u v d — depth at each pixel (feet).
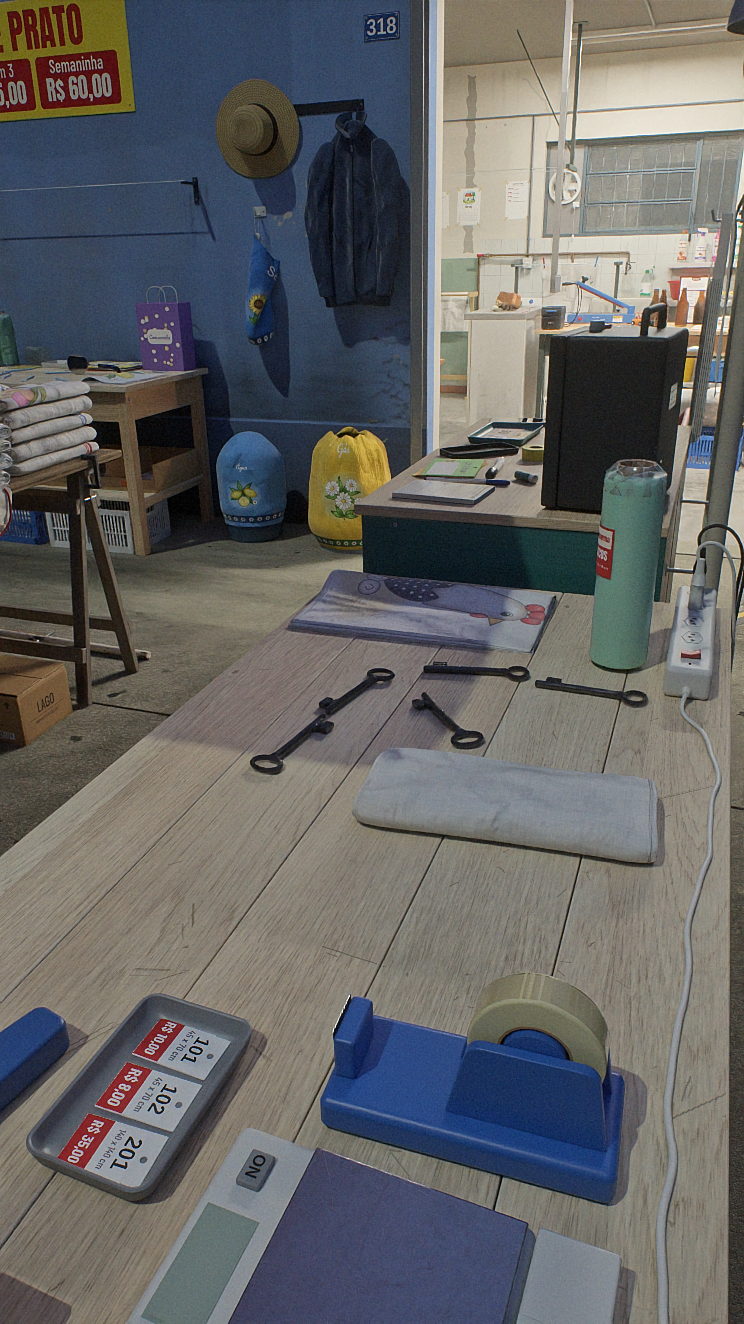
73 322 15.065
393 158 12.136
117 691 9.301
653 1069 1.881
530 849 2.584
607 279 26.250
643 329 4.263
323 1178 1.549
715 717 3.290
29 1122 1.795
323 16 12.009
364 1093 1.740
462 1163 1.676
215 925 2.316
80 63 13.349
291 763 3.053
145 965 2.189
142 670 9.767
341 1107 1.722
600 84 24.470
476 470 5.542
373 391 13.753
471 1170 1.681
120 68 13.177
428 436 13.793
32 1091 1.862
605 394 4.372
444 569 4.902
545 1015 1.579
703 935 2.245
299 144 12.739
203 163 13.305
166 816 2.776
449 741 3.168
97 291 14.694
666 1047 1.932
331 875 2.494
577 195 25.968
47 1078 1.891
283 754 3.077
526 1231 1.459
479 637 3.958
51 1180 1.682
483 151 26.073
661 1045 1.937
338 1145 1.734
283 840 2.649
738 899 6.125
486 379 18.569
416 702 3.402
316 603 4.388
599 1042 1.573
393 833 2.670
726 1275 1.501
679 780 2.904
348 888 2.441
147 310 13.892
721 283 6.482
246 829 2.704
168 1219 1.607
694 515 15.019
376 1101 1.723
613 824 2.493
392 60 11.929
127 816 2.781
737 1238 4.026
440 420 24.219
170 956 2.216
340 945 2.239
